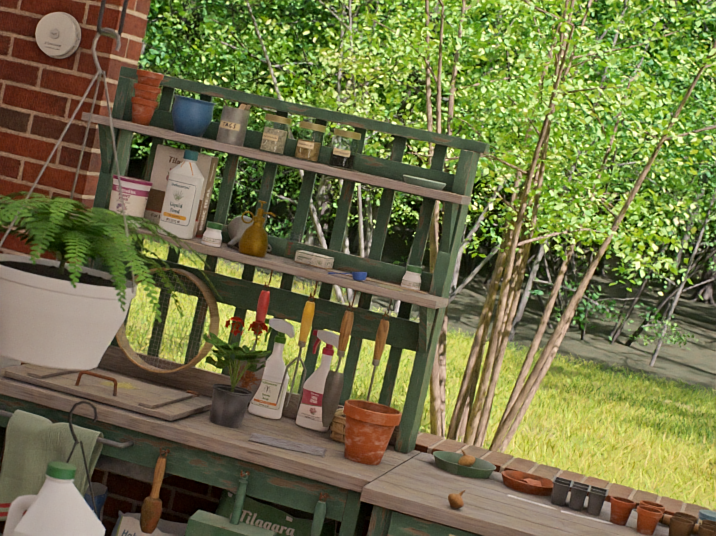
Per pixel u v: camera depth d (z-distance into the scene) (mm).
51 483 2350
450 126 10550
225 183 4441
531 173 9418
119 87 4425
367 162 4311
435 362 10197
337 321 4335
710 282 35520
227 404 4056
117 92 4427
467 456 4187
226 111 4240
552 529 3689
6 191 4644
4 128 4645
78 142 4578
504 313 10641
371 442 3959
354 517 3831
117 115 4429
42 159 4611
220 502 4174
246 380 4204
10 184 4640
